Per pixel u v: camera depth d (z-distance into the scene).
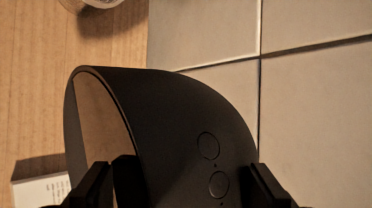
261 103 0.260
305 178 0.225
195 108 0.151
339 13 0.213
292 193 0.233
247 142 0.162
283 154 0.241
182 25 0.355
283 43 0.247
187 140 0.140
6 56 0.297
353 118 0.202
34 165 0.306
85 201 0.117
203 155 0.141
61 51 0.321
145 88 0.149
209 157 0.142
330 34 0.217
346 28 0.209
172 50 0.367
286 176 0.237
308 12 0.232
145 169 0.127
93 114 0.164
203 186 0.138
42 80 0.312
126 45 0.355
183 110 0.147
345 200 0.202
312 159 0.222
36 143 0.308
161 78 0.162
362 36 0.204
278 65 0.249
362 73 0.199
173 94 0.152
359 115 0.199
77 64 0.328
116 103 0.140
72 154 0.207
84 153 0.186
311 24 0.229
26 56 0.306
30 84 0.307
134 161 0.133
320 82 0.221
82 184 0.127
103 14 0.343
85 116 0.175
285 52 0.249
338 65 0.211
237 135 0.157
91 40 0.336
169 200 0.130
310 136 0.224
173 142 0.136
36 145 0.308
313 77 0.225
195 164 0.138
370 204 0.191
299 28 0.237
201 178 0.138
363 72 0.199
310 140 0.224
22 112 0.303
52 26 0.318
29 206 0.288
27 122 0.304
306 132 0.227
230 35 0.294
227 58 0.295
